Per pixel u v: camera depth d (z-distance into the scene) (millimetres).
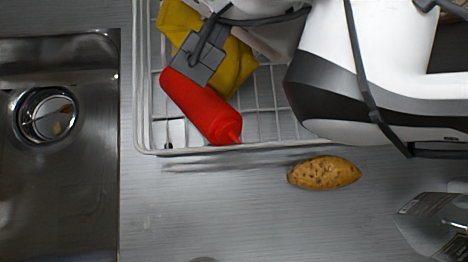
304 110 281
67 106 871
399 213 590
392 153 642
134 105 543
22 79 866
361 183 628
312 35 291
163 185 625
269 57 492
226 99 636
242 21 358
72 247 768
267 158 639
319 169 588
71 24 708
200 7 467
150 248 596
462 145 647
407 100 239
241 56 602
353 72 259
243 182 627
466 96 220
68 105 871
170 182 626
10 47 738
